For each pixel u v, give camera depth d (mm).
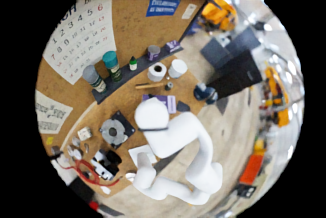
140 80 727
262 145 2409
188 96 866
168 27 425
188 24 514
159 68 747
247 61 897
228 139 2114
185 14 364
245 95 3467
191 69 2205
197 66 2342
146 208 680
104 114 540
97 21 109
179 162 1442
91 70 212
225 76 1419
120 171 442
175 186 234
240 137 2441
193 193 180
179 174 1346
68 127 257
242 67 1040
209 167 161
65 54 81
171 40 621
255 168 1521
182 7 284
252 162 2027
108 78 413
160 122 166
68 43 67
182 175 1357
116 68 321
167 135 174
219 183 137
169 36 541
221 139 1995
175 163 1405
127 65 478
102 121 519
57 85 99
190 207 955
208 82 1936
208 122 1953
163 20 334
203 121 1903
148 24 303
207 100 840
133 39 335
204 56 2653
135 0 127
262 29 960
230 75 1319
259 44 942
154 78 720
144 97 603
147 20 272
